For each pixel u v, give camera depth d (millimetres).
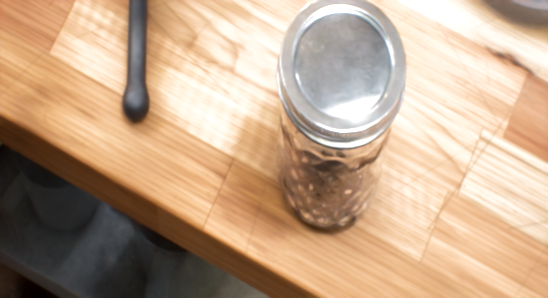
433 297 910
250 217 924
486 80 962
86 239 1579
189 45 964
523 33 975
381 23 821
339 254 917
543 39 974
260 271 925
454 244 922
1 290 1842
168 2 974
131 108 930
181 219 925
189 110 948
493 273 916
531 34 975
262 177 933
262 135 943
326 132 801
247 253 917
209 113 947
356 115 804
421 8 979
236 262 934
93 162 934
